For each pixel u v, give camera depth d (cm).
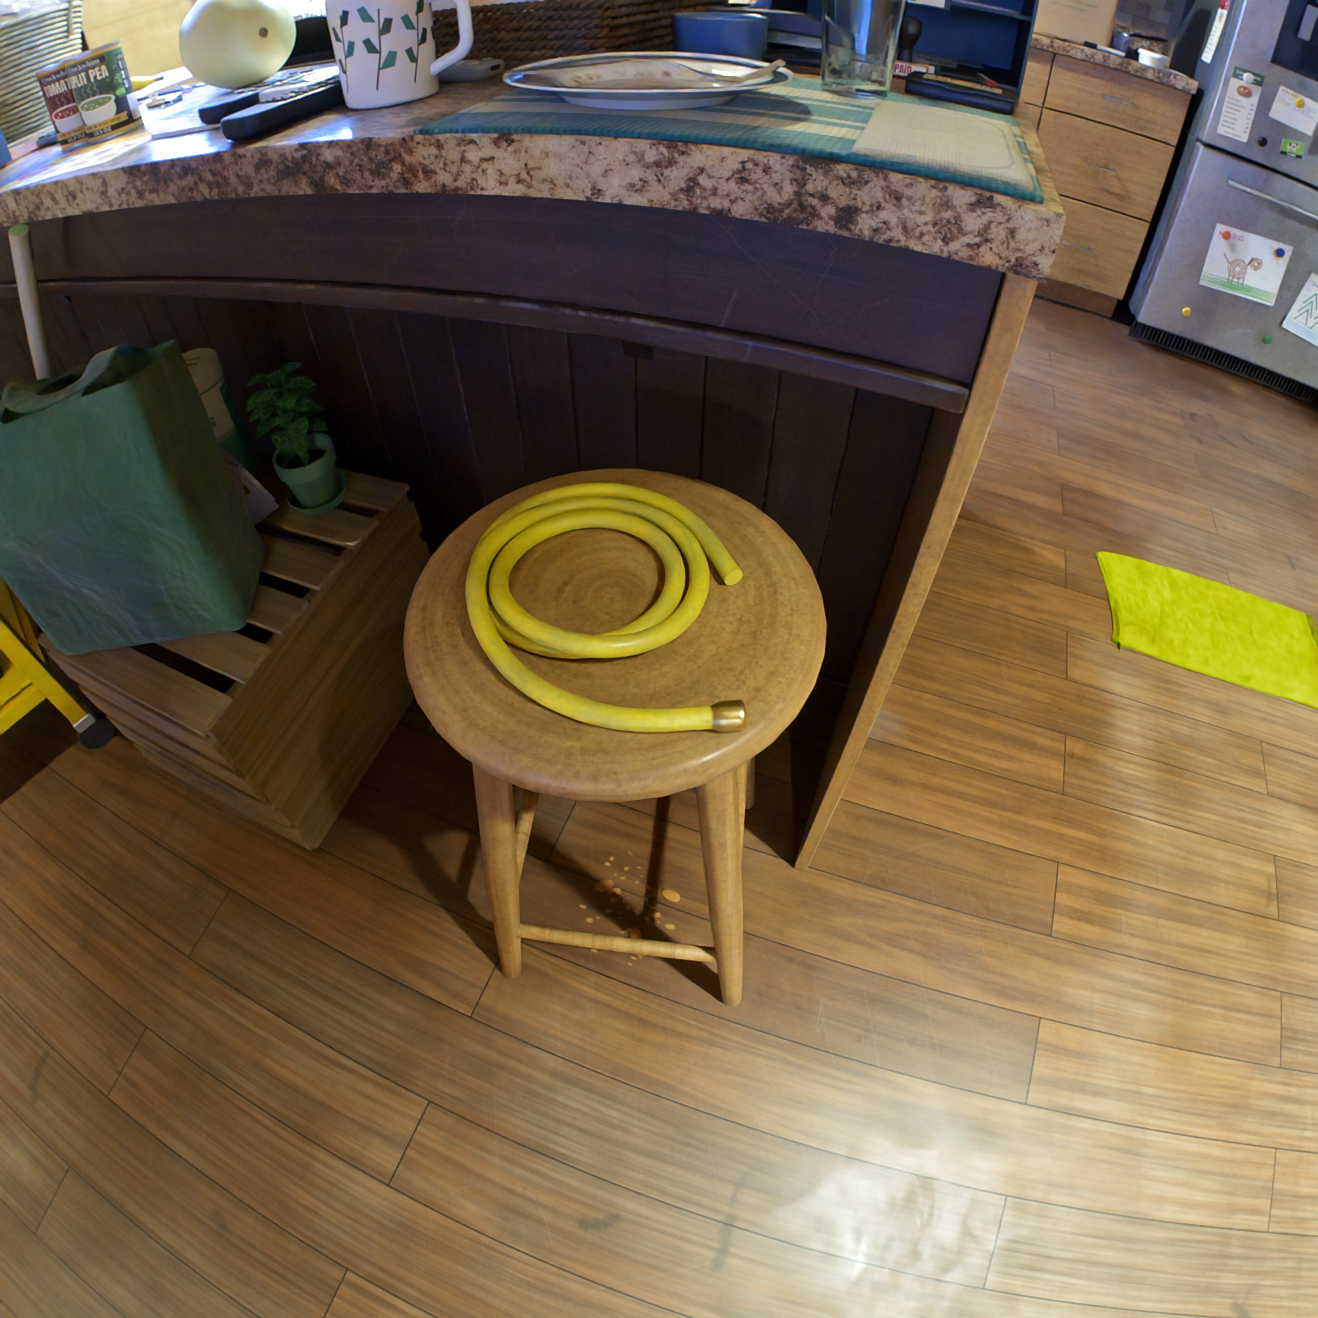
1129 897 98.3
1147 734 117.1
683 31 51.9
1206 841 103.2
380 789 111.8
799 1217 73.6
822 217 35.7
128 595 76.4
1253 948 90.7
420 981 92.8
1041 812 108.4
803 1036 88.5
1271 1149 70.8
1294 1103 74.3
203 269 57.1
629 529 57.8
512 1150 79.0
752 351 46.1
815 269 41.0
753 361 46.7
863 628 104.4
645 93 36.5
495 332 87.9
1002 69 67.2
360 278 52.9
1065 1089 81.3
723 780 53.8
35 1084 76.6
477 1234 72.0
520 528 56.8
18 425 61.2
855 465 84.3
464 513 117.8
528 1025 89.6
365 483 104.0
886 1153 78.2
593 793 45.0
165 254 57.0
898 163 32.8
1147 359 208.8
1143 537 150.7
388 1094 82.7
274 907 98.5
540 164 38.5
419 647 51.1
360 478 104.8
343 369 101.9
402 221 47.6
